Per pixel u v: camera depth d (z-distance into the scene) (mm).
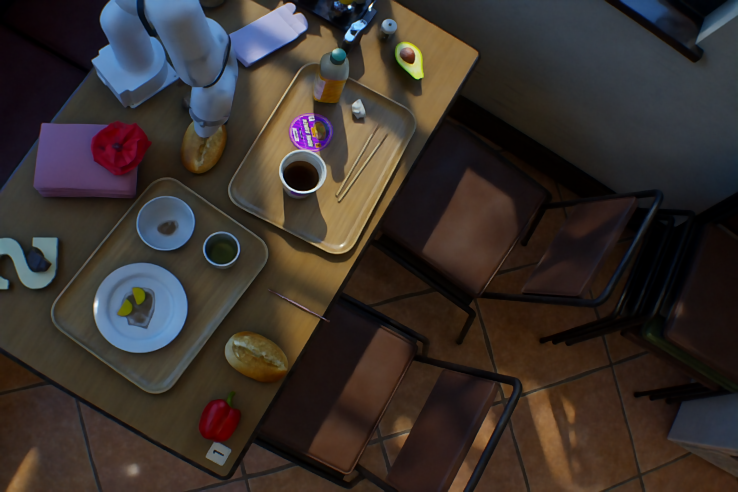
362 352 1568
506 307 2167
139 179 1288
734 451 1814
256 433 1243
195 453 1208
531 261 2219
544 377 2147
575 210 1608
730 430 1863
